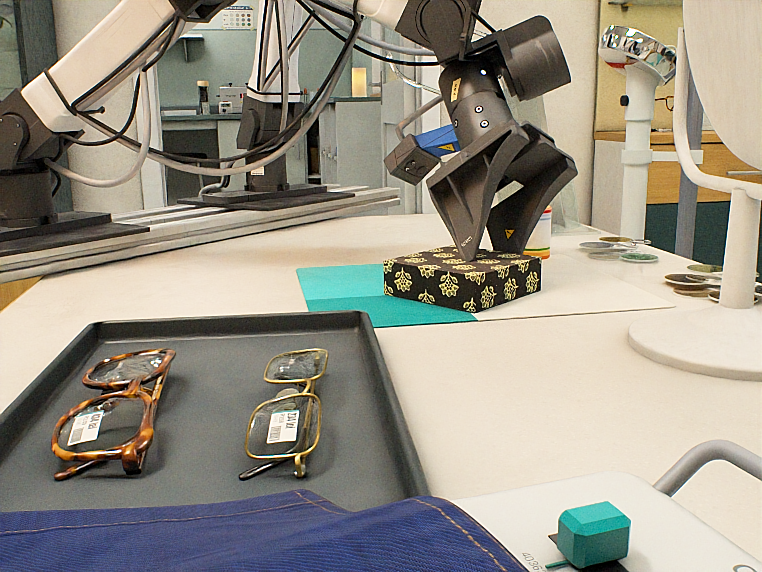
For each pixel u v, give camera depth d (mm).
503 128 646
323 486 317
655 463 345
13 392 448
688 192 1357
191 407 404
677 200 2350
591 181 2668
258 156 1104
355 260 829
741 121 500
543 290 672
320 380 442
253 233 1021
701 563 177
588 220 2700
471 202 654
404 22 693
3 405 428
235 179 4698
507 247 700
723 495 315
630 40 1277
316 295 668
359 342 513
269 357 485
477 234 643
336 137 3722
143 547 238
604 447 363
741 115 499
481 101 689
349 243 936
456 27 681
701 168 2340
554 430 383
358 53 4940
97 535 253
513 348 516
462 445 368
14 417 367
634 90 1340
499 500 208
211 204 1082
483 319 583
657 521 195
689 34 550
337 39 5180
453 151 744
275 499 298
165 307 642
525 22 691
